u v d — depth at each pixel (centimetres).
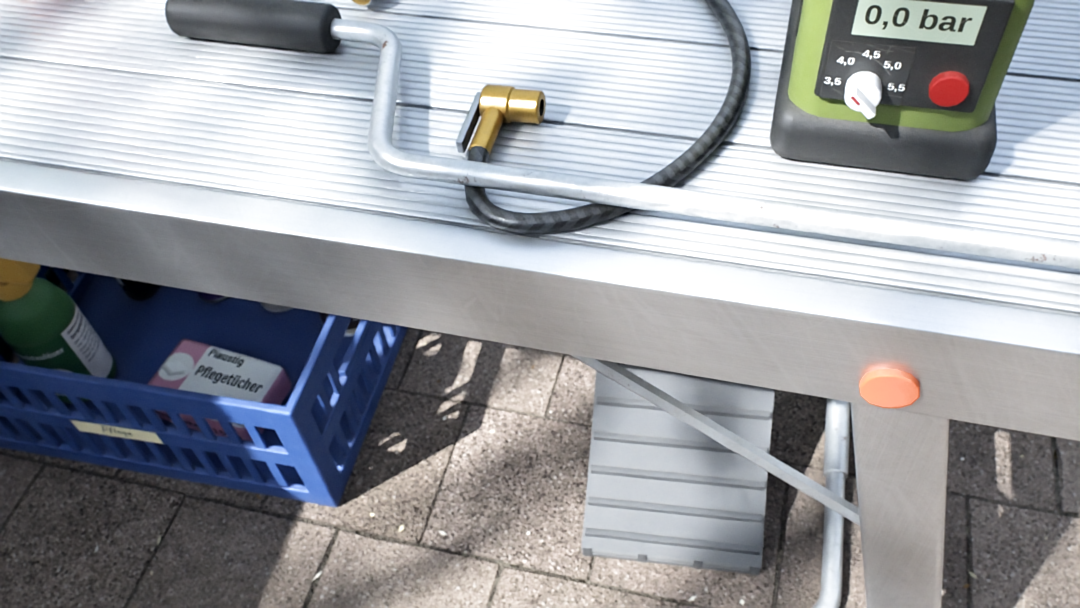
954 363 39.9
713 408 84.5
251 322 105.8
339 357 101.9
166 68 53.7
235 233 45.7
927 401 42.4
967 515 86.9
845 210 40.7
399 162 44.2
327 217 45.2
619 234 43.4
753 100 48.8
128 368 102.7
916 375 41.2
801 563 84.9
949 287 40.2
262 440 83.4
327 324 83.8
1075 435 41.6
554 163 46.7
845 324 39.7
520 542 87.8
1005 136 45.9
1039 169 44.4
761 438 84.3
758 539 83.5
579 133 48.0
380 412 98.0
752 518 83.5
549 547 87.3
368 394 96.5
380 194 46.0
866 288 40.4
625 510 85.4
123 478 94.8
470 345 102.8
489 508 90.2
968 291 40.0
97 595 87.0
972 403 41.7
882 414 47.5
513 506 90.2
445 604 84.5
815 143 43.9
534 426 95.8
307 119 50.0
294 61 53.4
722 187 44.9
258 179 47.3
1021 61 49.5
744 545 83.3
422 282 45.0
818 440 92.7
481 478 92.3
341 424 96.4
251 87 52.5
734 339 42.4
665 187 42.0
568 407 96.9
